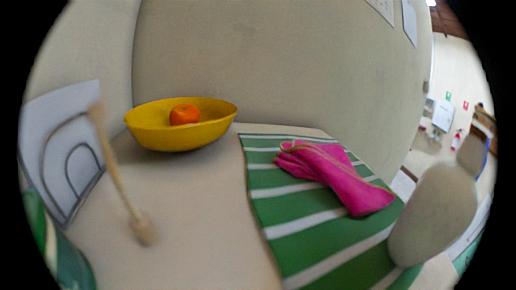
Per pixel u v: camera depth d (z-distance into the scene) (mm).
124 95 238
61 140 52
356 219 130
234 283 73
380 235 107
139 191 126
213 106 300
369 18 267
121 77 208
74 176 72
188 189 148
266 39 290
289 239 110
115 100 206
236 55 298
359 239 107
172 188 143
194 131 158
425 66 403
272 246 102
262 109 383
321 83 376
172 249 85
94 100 102
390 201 142
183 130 149
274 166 209
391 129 565
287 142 285
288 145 273
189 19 223
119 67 189
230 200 146
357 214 126
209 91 329
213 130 180
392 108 494
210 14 229
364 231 115
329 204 153
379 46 329
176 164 182
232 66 310
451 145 804
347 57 344
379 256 84
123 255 62
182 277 68
